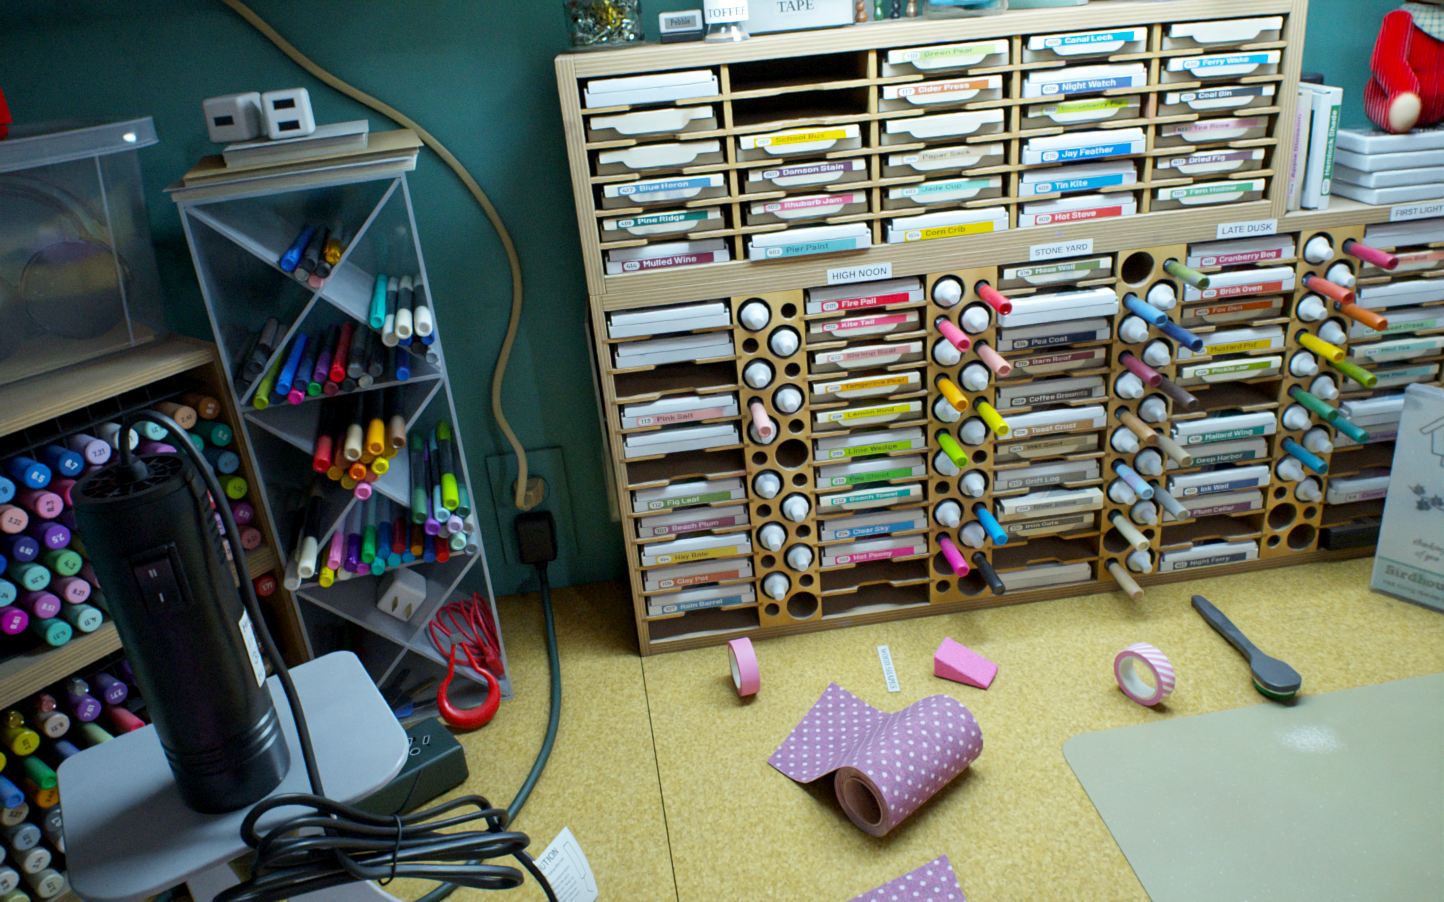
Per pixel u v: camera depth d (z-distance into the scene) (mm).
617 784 775
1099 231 812
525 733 837
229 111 712
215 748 456
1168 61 770
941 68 754
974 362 853
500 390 932
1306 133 807
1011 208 798
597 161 756
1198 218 817
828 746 791
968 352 839
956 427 864
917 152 774
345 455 723
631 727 832
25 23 790
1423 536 864
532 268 911
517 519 982
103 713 739
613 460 840
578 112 732
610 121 739
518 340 935
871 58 743
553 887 538
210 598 438
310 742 469
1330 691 800
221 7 802
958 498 891
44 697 678
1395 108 803
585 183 751
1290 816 690
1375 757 730
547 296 922
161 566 415
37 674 668
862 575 936
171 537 419
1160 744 764
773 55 732
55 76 806
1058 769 751
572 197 891
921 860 686
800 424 859
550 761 804
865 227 786
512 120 861
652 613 904
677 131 753
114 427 698
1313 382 890
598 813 750
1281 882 642
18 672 659
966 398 855
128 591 420
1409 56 815
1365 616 882
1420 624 865
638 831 731
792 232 783
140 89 817
